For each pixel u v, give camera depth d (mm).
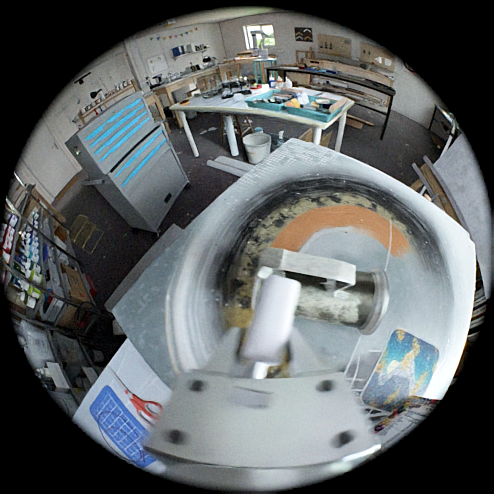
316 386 57
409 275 321
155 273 409
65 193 2598
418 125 2363
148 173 1217
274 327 119
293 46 2690
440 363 202
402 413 163
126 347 366
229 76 4245
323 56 2581
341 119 1268
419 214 390
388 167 1654
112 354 1068
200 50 2940
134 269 1411
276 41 2732
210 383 62
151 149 1172
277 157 556
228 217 456
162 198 1461
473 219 449
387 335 275
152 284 396
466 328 210
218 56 3654
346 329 299
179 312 356
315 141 1026
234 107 1119
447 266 304
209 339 325
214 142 2208
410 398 189
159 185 1382
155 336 336
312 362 91
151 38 1904
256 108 1057
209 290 373
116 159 959
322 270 206
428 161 723
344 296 235
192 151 2171
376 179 469
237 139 2167
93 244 1652
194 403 50
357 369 257
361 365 259
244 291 362
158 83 2020
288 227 419
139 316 361
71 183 2729
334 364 272
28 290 554
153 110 2414
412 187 940
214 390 58
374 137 1996
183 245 435
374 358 260
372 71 1956
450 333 226
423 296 291
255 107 1057
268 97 1163
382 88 1346
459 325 225
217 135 2308
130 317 362
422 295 293
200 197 1698
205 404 50
